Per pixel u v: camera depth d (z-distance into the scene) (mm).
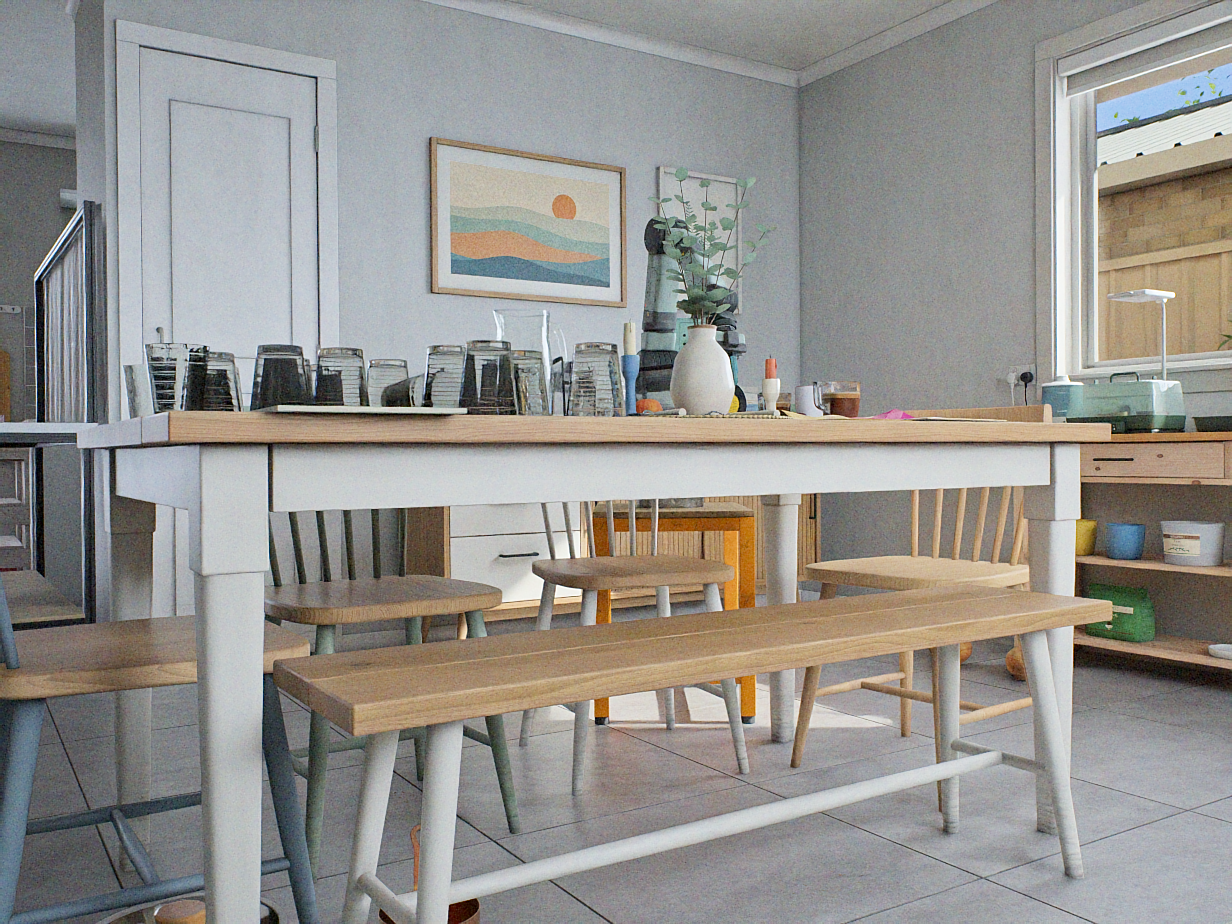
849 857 1849
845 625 1552
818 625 1554
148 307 3484
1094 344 3848
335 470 1225
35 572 4451
